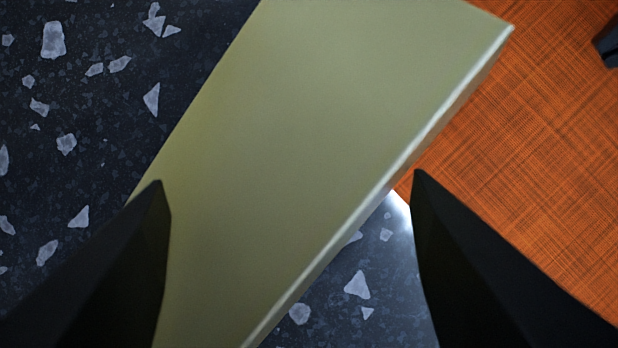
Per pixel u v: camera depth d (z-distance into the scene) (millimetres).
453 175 403
